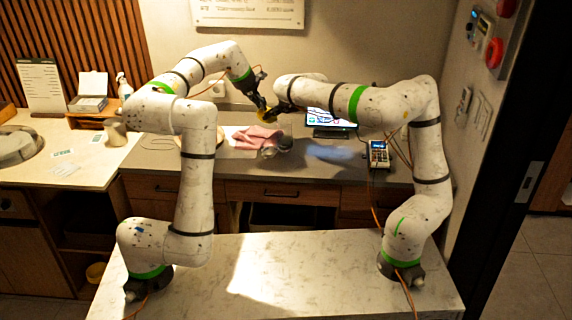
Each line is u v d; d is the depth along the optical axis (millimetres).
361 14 1813
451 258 1642
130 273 1335
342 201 1739
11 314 2202
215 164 1748
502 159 1351
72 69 2106
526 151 1325
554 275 2406
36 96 2147
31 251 2023
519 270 2437
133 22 1931
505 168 1370
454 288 1381
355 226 1816
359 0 1780
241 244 1550
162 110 1178
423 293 1365
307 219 2172
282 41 1917
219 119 2074
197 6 1844
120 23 1956
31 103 2167
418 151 1361
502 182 1404
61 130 2067
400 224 1291
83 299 2260
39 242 1977
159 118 1182
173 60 2024
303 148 1850
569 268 2449
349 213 1774
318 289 1379
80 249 2015
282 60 1972
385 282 1402
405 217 1299
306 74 1524
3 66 2134
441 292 1368
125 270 1449
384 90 1191
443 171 1365
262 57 1972
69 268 2134
